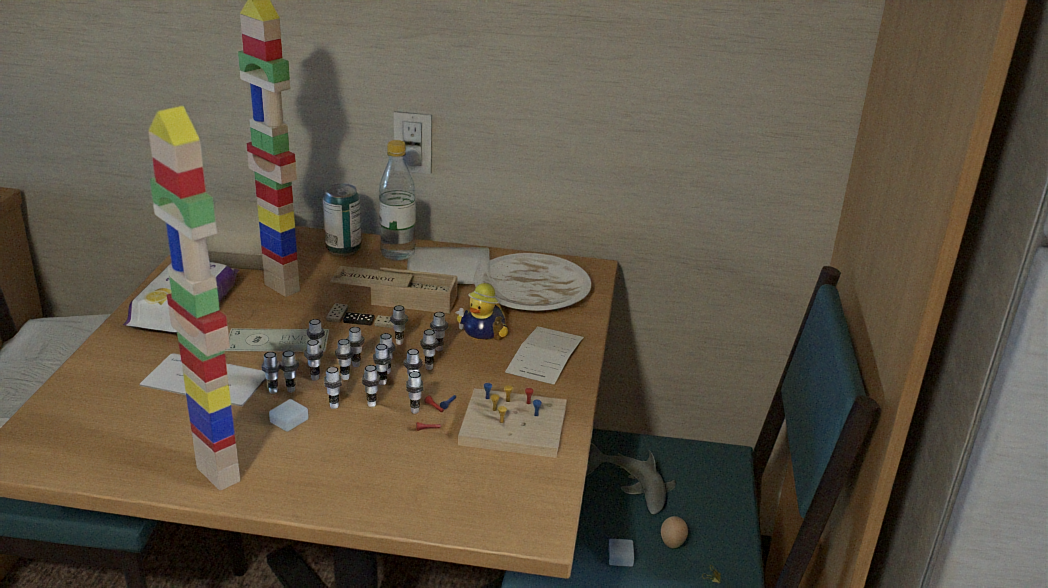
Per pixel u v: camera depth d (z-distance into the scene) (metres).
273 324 1.685
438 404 1.514
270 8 1.551
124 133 1.996
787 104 1.780
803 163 1.826
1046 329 1.168
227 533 2.143
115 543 1.642
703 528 1.691
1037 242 1.191
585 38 1.777
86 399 1.486
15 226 2.074
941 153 1.250
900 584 1.553
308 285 1.801
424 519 1.300
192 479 1.346
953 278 1.464
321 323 1.695
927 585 1.455
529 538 1.279
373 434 1.446
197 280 1.188
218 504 1.307
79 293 2.196
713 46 1.751
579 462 1.413
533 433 1.438
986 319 1.307
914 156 1.378
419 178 1.950
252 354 1.606
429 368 1.590
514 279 1.837
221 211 1.872
